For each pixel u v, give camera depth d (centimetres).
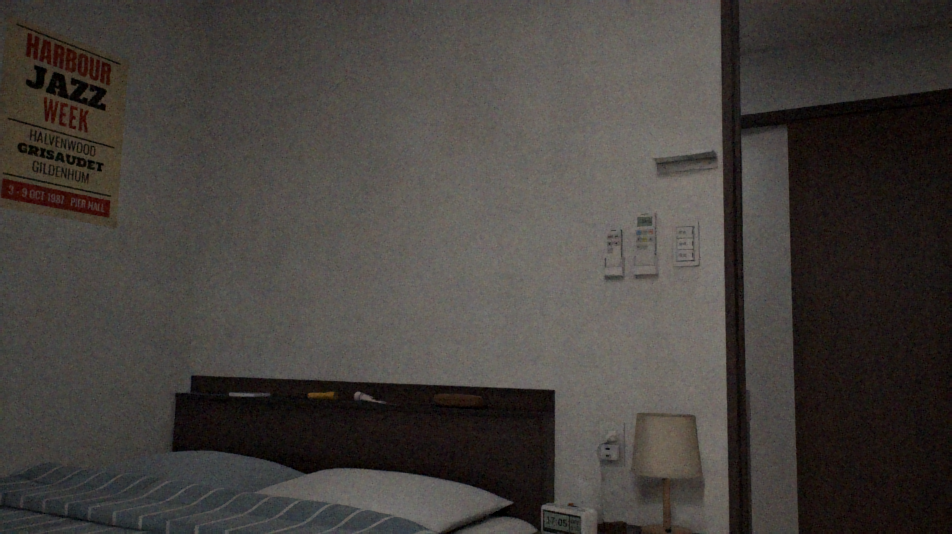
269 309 277.5
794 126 367.4
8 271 235.8
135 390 272.6
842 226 352.7
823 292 353.4
